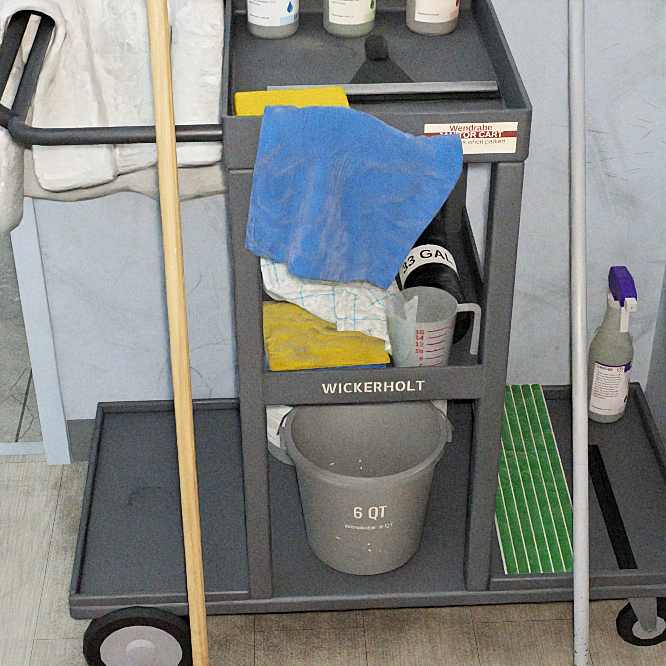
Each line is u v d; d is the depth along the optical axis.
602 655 2.201
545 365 2.531
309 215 1.630
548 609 2.285
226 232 2.337
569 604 2.294
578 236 1.972
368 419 2.167
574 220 1.972
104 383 2.505
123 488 2.265
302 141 1.598
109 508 2.225
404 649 2.214
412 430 2.139
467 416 2.419
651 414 2.383
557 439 2.366
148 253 2.353
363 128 1.605
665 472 2.261
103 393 2.518
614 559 2.124
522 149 1.640
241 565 2.117
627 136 2.269
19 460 2.606
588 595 2.031
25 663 2.192
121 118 2.005
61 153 1.971
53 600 2.305
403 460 2.177
